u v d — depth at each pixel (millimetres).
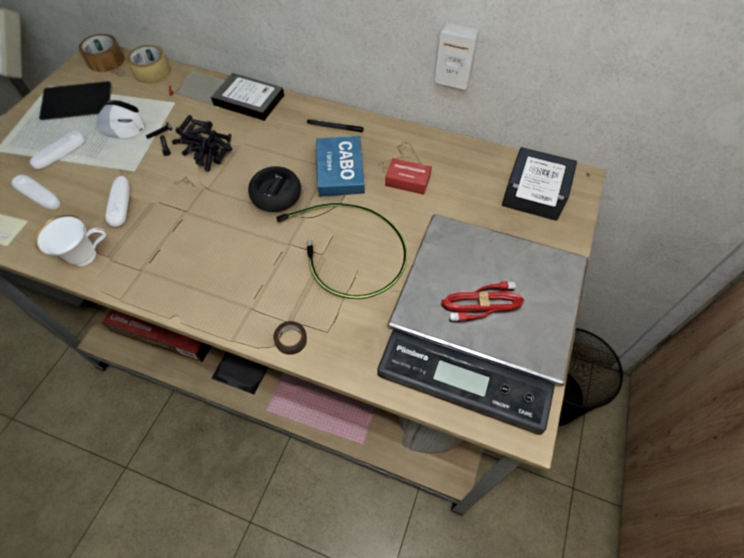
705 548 1076
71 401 1718
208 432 1658
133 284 959
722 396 1169
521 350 815
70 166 1128
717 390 1196
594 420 1672
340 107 1231
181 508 1537
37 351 1817
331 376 861
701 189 1085
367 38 1081
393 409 831
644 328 1545
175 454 1621
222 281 962
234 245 1007
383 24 1041
